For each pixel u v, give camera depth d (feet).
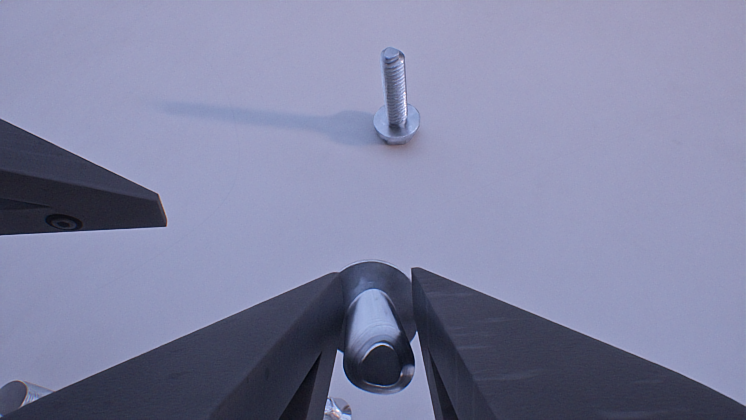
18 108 0.911
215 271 0.716
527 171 0.754
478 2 0.947
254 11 0.989
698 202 0.705
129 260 0.737
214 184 0.791
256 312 0.247
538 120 0.799
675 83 0.812
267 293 0.693
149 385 0.171
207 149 0.827
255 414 0.185
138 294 0.708
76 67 0.952
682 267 0.661
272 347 0.203
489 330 0.204
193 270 0.720
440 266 0.691
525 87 0.835
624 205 0.713
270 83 0.889
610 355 0.171
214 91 0.891
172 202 0.781
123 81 0.923
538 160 0.762
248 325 0.229
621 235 0.691
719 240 0.675
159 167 0.817
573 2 0.925
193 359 0.192
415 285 0.308
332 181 0.775
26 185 0.281
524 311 0.222
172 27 0.986
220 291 0.700
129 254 0.742
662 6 0.901
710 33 0.859
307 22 0.960
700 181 0.721
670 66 0.831
